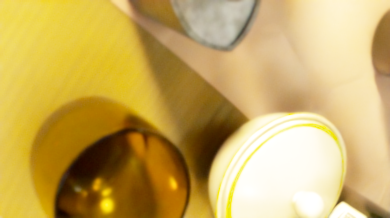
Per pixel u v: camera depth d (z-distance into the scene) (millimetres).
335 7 374
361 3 392
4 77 218
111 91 273
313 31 370
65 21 231
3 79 218
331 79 408
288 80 374
